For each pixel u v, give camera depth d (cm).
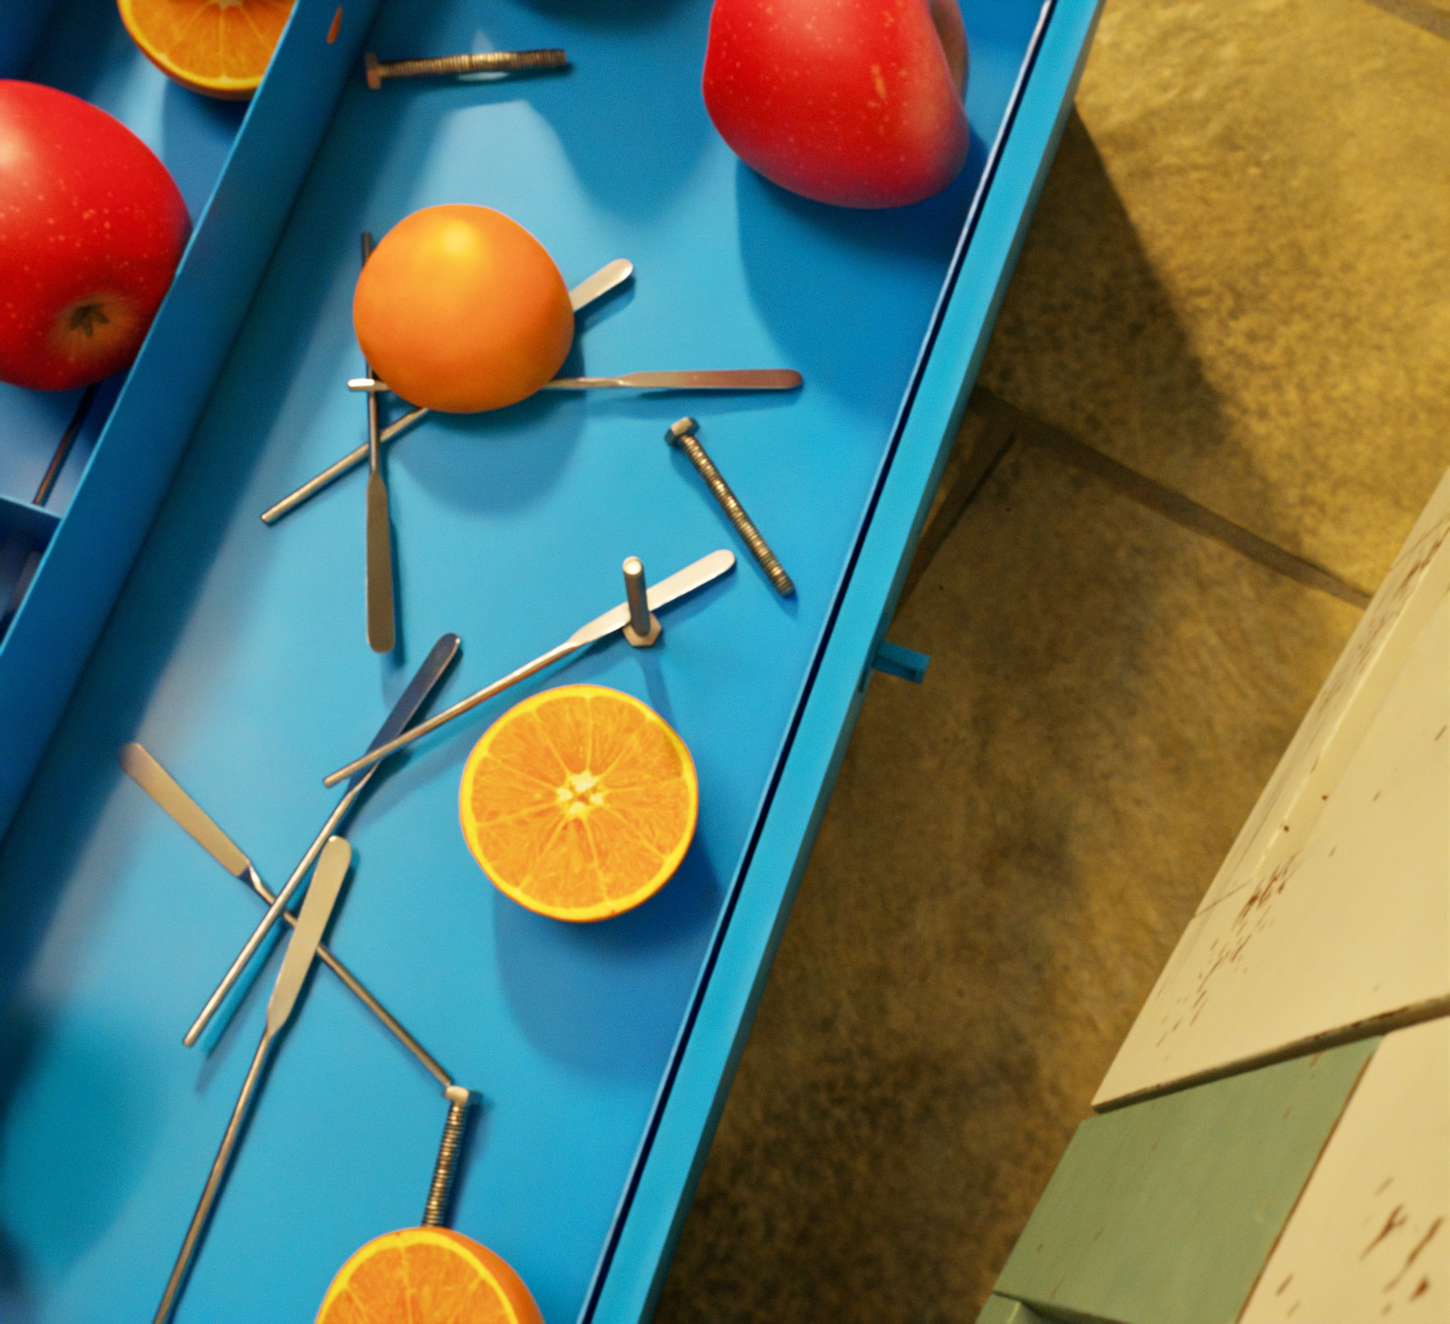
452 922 62.1
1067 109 76.1
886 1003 74.6
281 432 66.4
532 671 63.4
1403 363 81.2
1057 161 83.7
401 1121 60.5
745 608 64.7
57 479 63.9
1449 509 63.0
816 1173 73.0
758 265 67.9
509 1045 61.1
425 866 62.5
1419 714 53.0
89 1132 60.5
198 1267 59.5
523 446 66.2
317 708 63.9
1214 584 78.9
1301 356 81.3
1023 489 80.0
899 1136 73.3
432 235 64.3
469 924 62.0
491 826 59.7
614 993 61.5
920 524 71.0
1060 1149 73.2
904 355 67.0
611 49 70.1
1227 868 63.9
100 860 62.7
